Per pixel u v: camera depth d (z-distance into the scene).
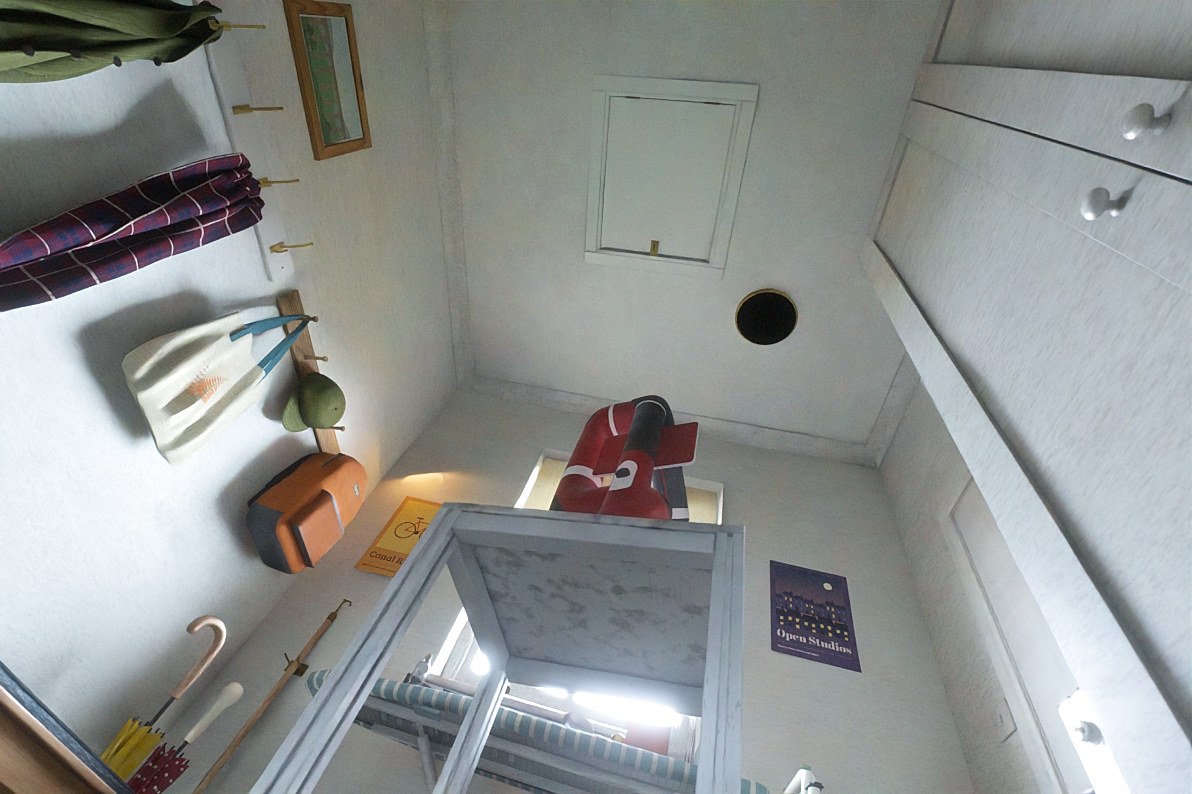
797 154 2.142
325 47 1.674
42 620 1.173
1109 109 0.602
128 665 1.400
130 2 1.066
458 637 1.975
